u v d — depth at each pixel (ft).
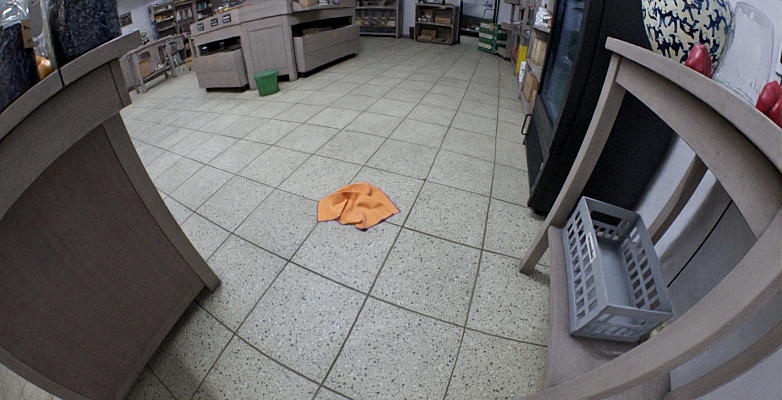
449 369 1.892
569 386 0.880
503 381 1.762
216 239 2.892
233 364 1.799
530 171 3.468
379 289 2.504
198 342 1.888
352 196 3.447
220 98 7.195
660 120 1.722
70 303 0.788
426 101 6.261
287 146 4.571
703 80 0.372
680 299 1.258
